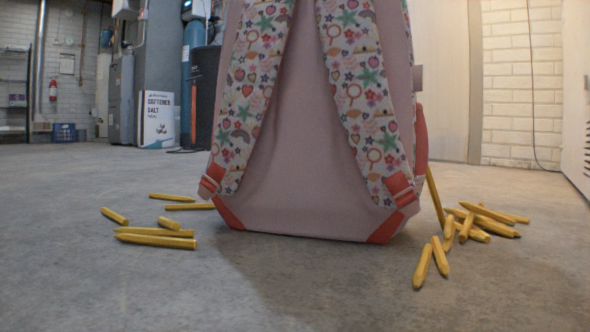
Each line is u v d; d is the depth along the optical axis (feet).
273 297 0.900
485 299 0.840
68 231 1.339
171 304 0.820
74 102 14.166
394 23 1.246
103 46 13.060
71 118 14.150
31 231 1.279
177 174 3.474
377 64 1.180
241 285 0.968
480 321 0.729
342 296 0.910
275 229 1.483
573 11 2.746
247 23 1.312
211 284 0.962
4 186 2.304
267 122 1.426
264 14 1.292
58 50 13.207
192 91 7.970
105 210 1.653
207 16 9.369
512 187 2.965
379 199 1.269
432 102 6.094
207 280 0.988
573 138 3.017
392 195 1.245
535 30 4.662
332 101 1.342
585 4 2.025
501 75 5.179
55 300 0.749
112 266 1.023
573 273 0.940
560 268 0.995
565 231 1.437
